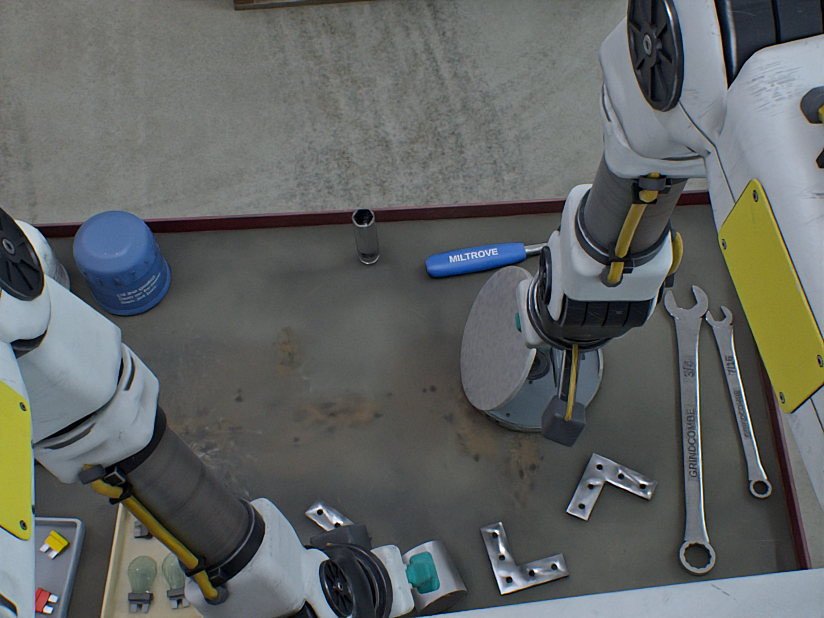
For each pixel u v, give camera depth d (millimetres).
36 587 1095
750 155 441
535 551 1093
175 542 705
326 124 2324
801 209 424
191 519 705
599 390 1161
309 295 1219
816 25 448
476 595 1078
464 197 2239
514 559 1091
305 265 1235
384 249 1240
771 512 1102
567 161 2265
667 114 492
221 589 725
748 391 1154
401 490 1123
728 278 1209
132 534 1112
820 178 426
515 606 547
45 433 637
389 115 2328
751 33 444
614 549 1091
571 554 1091
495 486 1122
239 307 1216
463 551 1096
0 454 503
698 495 1104
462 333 1193
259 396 1172
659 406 1151
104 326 662
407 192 2248
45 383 608
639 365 1171
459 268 1212
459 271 1214
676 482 1117
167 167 2293
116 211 1177
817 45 444
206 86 2374
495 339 1114
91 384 623
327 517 1110
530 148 2281
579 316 772
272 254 1242
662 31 471
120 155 2309
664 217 679
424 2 2447
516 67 2366
